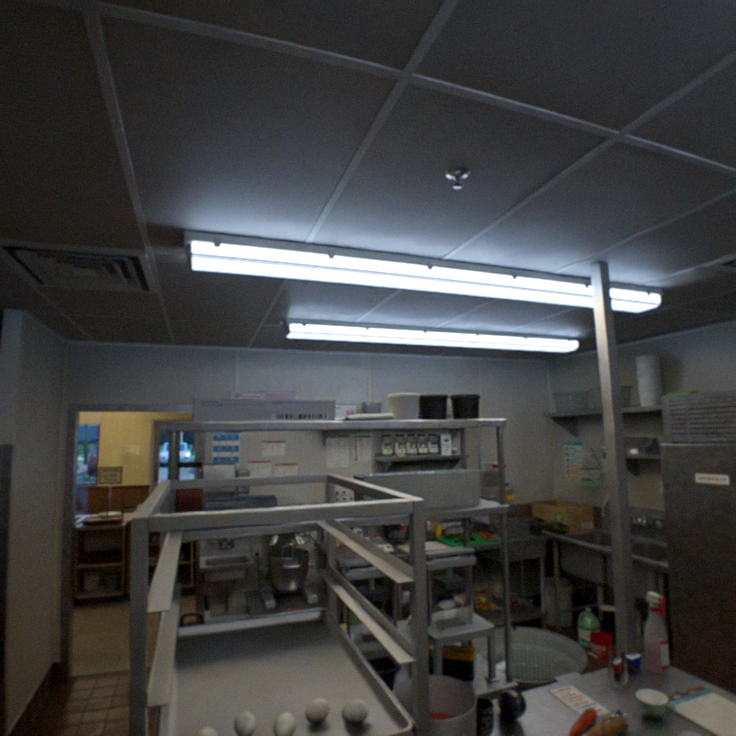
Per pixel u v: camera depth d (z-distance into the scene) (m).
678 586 2.816
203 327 3.316
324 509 0.844
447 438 4.512
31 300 2.544
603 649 3.607
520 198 1.530
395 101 1.057
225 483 1.388
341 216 1.646
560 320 3.293
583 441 4.699
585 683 1.669
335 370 4.389
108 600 5.018
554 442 5.093
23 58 0.883
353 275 1.974
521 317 3.191
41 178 1.327
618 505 1.969
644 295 2.493
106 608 4.847
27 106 1.023
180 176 1.355
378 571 1.725
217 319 3.092
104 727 2.795
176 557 1.061
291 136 1.185
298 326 3.109
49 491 3.315
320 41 0.885
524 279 2.224
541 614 3.975
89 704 3.042
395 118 1.123
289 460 4.136
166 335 3.552
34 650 2.946
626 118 1.117
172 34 0.853
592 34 0.867
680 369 3.730
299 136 1.186
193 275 2.222
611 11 0.813
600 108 1.083
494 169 1.355
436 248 1.952
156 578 0.879
